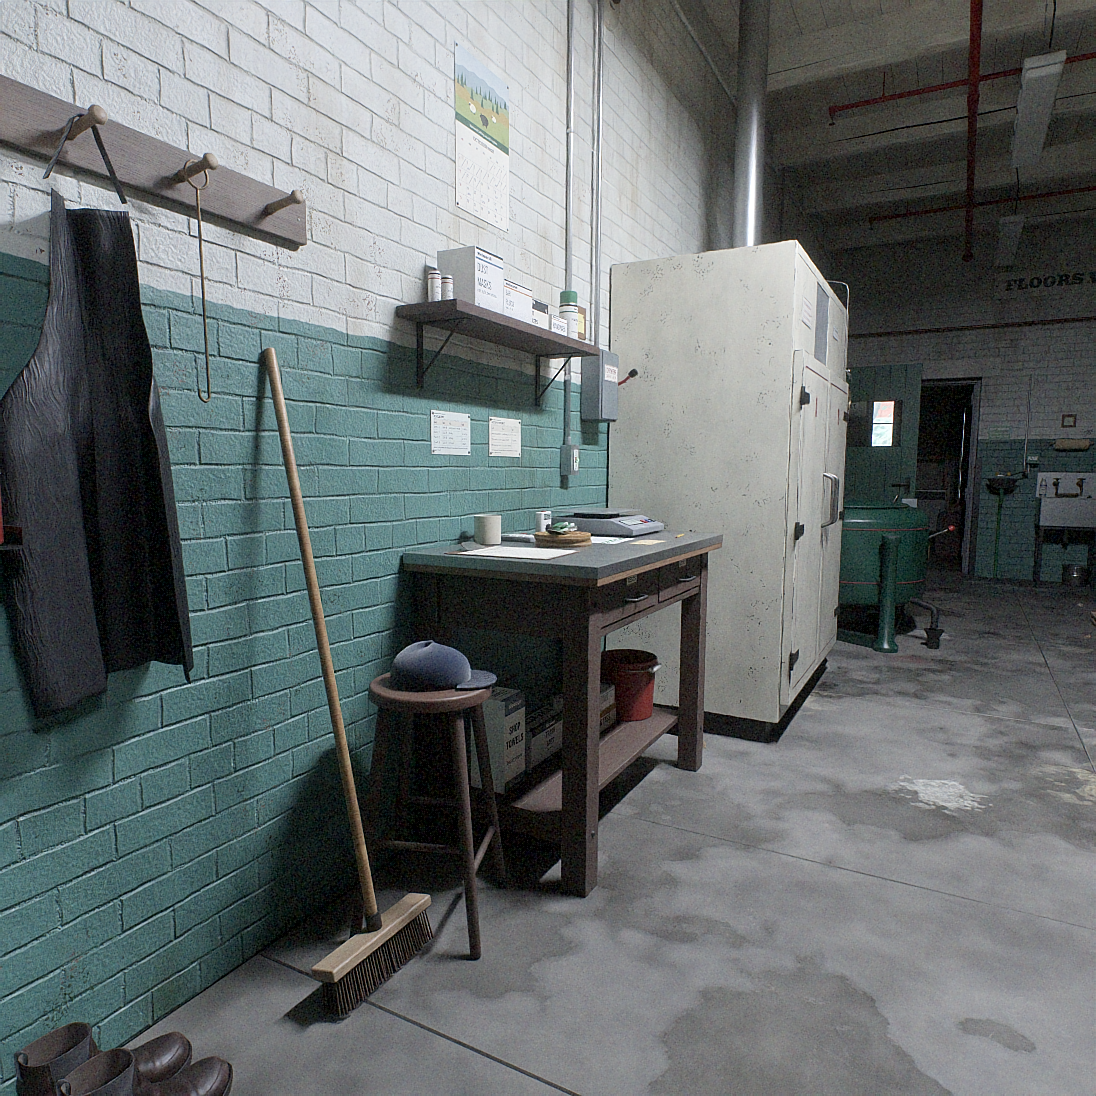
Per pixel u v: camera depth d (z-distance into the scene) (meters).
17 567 1.157
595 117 3.012
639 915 1.895
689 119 3.976
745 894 1.992
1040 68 3.602
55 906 1.333
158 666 1.480
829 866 2.135
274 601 1.725
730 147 4.654
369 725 2.034
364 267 1.918
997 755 2.978
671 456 3.148
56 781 1.322
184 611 1.403
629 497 3.255
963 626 5.450
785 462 2.929
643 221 3.506
